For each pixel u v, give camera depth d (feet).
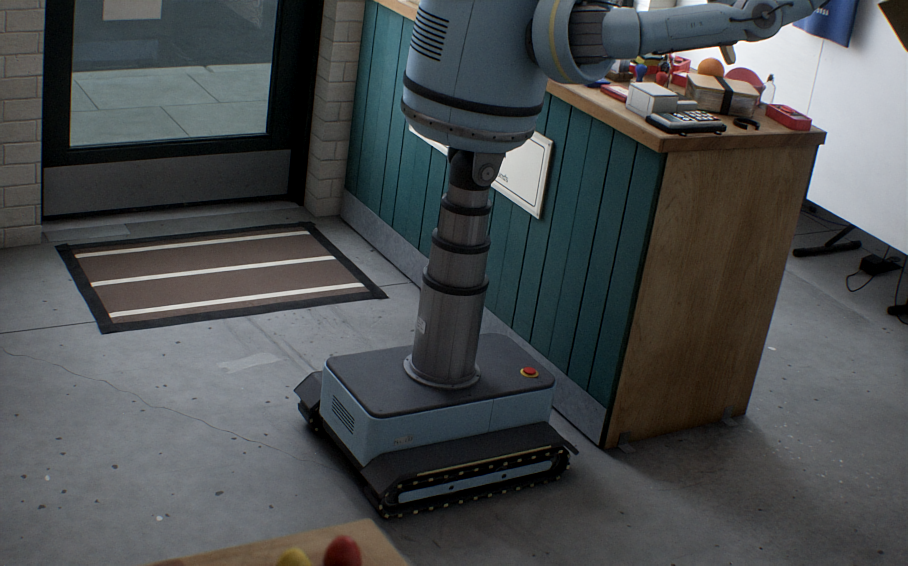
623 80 10.828
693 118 9.699
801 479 10.597
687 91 10.478
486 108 8.430
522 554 9.111
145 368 10.840
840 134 13.896
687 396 10.971
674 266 10.112
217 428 10.120
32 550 8.243
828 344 13.324
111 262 12.701
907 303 14.286
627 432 10.725
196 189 14.284
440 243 9.303
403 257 13.377
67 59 12.733
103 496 8.987
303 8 13.977
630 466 10.466
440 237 9.359
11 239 12.707
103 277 12.349
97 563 8.250
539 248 11.112
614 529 9.563
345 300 12.689
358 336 12.003
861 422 11.725
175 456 9.642
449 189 9.238
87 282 12.197
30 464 9.195
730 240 10.348
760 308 10.983
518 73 8.401
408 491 9.301
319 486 9.571
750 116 10.294
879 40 13.174
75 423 9.838
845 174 13.904
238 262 13.141
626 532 9.544
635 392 10.555
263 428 10.229
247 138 14.378
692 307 10.463
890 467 10.969
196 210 14.324
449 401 9.512
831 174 14.101
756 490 10.344
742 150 9.943
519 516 9.569
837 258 15.883
